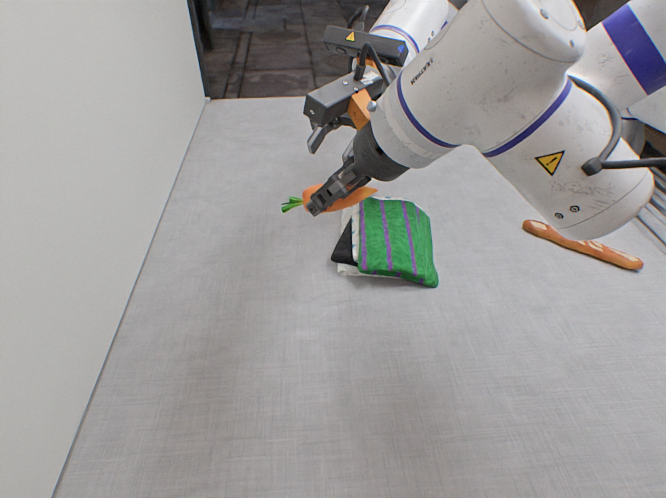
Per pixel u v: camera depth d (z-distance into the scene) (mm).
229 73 4157
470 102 394
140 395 703
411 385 715
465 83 384
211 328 809
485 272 923
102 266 764
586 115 393
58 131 648
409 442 642
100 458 626
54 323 613
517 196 1148
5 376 510
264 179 1221
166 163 1150
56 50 654
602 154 388
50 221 616
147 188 1002
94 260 737
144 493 589
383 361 751
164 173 1129
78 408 663
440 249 982
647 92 478
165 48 1193
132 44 956
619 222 415
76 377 662
